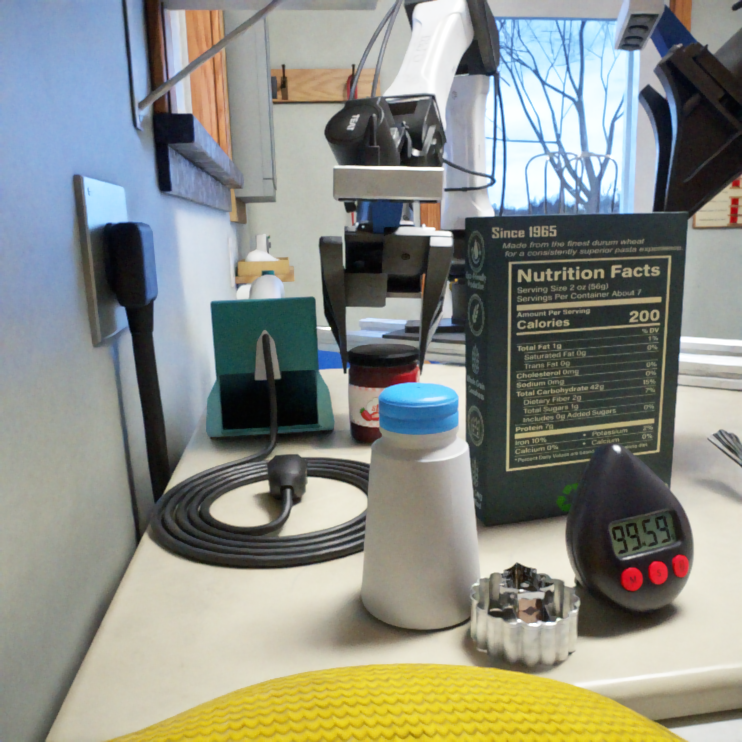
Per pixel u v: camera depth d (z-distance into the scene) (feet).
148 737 0.557
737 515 1.390
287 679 0.632
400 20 7.494
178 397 2.670
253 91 5.333
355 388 1.921
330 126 2.000
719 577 1.150
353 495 1.566
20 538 1.115
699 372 2.476
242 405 1.928
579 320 1.336
